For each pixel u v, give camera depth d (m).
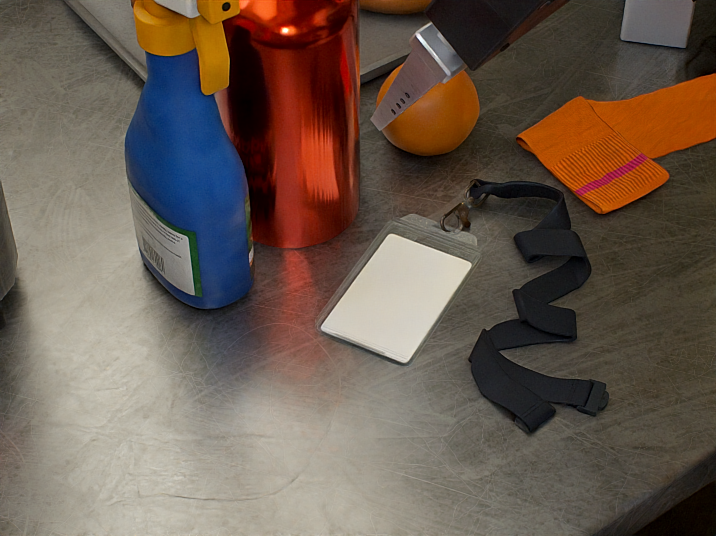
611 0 1.036
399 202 0.891
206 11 0.669
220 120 0.767
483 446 0.762
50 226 0.877
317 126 0.802
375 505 0.736
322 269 0.851
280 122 0.795
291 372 0.797
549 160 0.911
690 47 0.997
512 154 0.921
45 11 1.029
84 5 1.030
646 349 0.808
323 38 0.763
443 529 0.726
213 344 0.811
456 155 0.921
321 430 0.769
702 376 0.794
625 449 0.760
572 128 0.929
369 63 0.983
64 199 0.894
